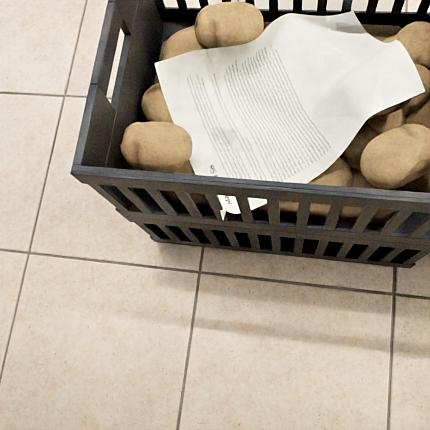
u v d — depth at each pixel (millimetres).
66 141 863
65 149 859
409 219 573
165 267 781
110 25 512
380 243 585
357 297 725
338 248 736
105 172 468
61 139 865
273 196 456
